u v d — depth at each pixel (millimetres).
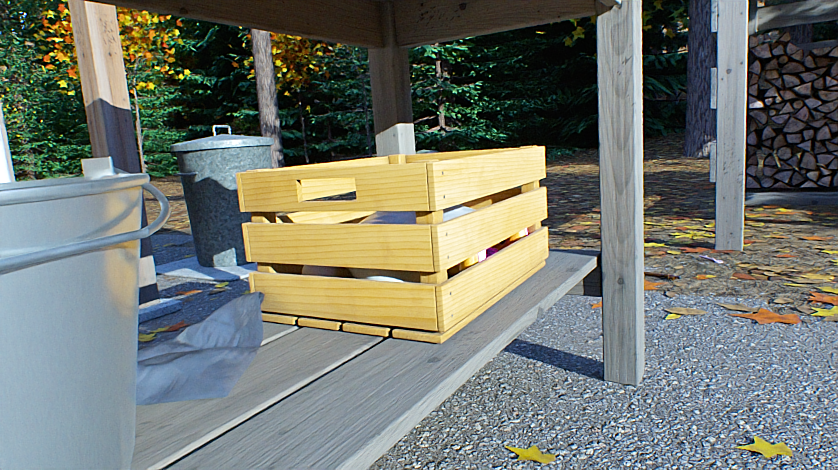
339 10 1052
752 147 3438
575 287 1067
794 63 3239
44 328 316
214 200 2293
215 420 499
